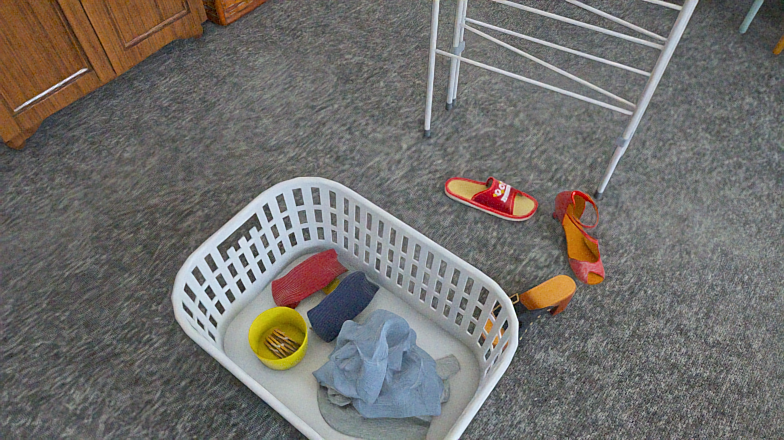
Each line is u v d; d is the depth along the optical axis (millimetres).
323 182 1240
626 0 2061
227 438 1170
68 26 1515
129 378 1240
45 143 1633
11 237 1447
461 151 1632
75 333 1299
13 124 1527
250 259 1272
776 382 1250
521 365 1266
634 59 1873
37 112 1562
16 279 1378
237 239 1451
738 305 1358
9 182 1550
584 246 1436
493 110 1729
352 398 1170
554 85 1796
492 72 1829
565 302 1292
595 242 1372
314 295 1356
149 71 1815
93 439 1166
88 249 1429
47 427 1179
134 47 1695
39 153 1611
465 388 1231
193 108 1721
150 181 1557
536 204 1506
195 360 1265
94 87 1659
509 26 1967
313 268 1345
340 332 1221
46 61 1517
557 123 1700
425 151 1630
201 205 1512
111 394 1220
